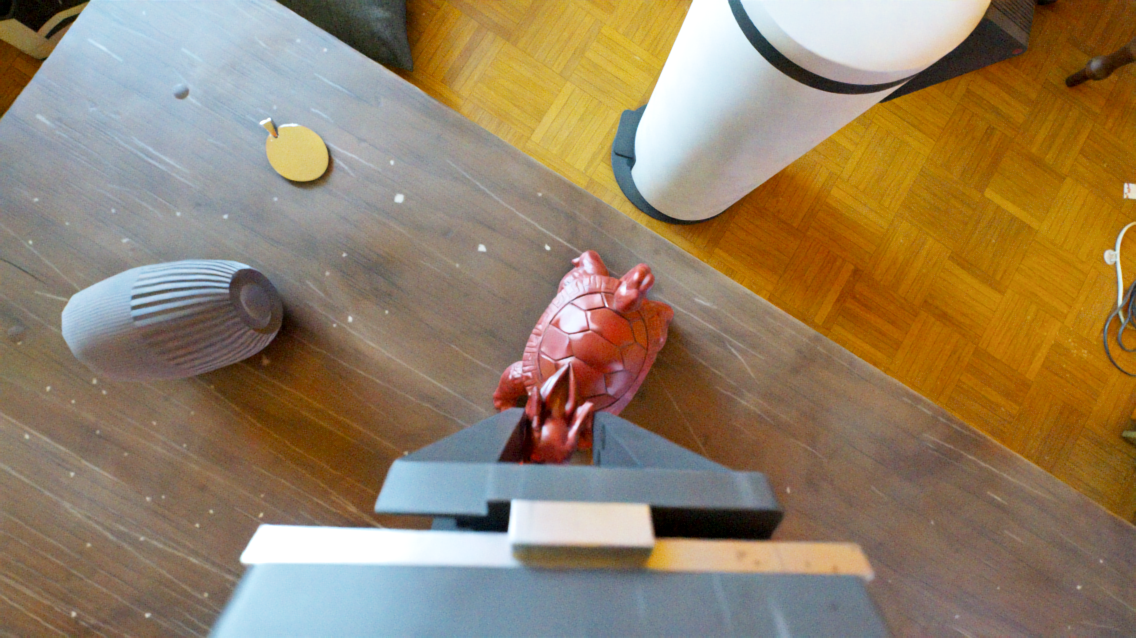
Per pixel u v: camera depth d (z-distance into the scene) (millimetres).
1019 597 246
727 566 66
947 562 244
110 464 216
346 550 64
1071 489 252
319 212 230
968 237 1079
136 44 228
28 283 218
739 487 72
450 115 237
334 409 225
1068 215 1102
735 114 579
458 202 235
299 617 56
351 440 225
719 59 533
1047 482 251
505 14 1025
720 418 239
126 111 225
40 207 220
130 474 217
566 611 59
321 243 229
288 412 223
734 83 537
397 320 230
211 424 221
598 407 196
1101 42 1134
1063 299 1089
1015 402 1065
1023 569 247
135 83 227
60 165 222
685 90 634
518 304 235
